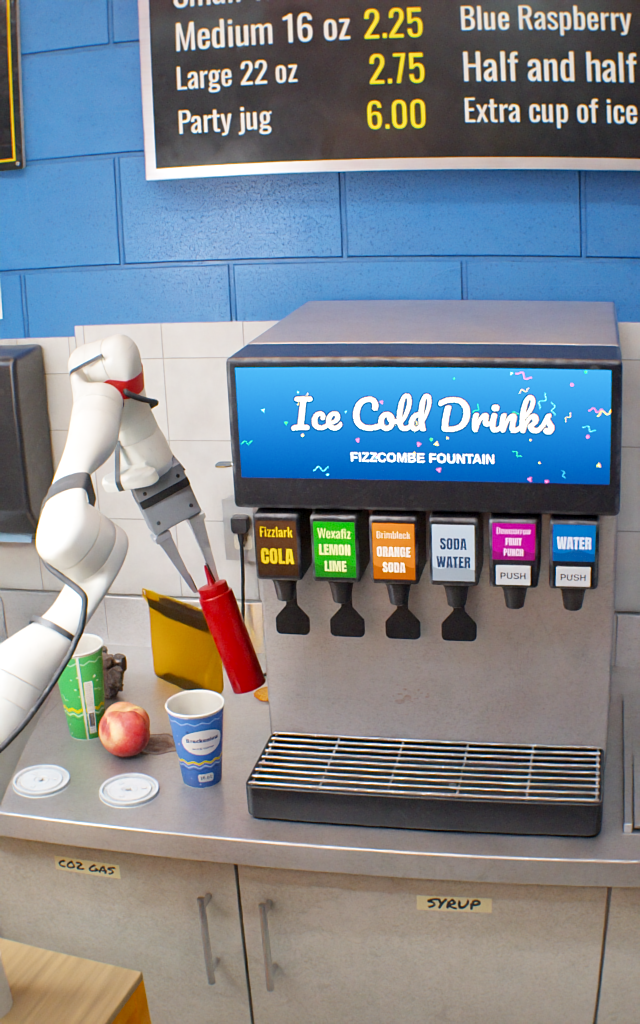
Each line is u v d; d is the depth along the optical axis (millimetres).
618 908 1708
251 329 2185
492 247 2065
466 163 1985
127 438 1796
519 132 1951
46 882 1897
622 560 2183
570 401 1578
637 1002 1757
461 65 1934
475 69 1932
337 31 1954
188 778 1883
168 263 2184
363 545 1725
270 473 1689
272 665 1899
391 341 1716
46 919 1924
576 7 1865
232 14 1976
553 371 1571
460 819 1724
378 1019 1856
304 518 1726
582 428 1586
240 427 1677
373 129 1996
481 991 1801
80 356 1751
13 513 2246
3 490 2233
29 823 1812
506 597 1697
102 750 2008
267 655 1896
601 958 1765
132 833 1777
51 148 2156
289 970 1856
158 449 1817
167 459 1832
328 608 1851
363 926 1801
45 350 2272
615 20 1859
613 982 1752
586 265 2043
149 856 1836
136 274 2201
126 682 2256
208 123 2045
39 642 1522
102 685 2038
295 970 1854
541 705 1833
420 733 1887
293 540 1706
